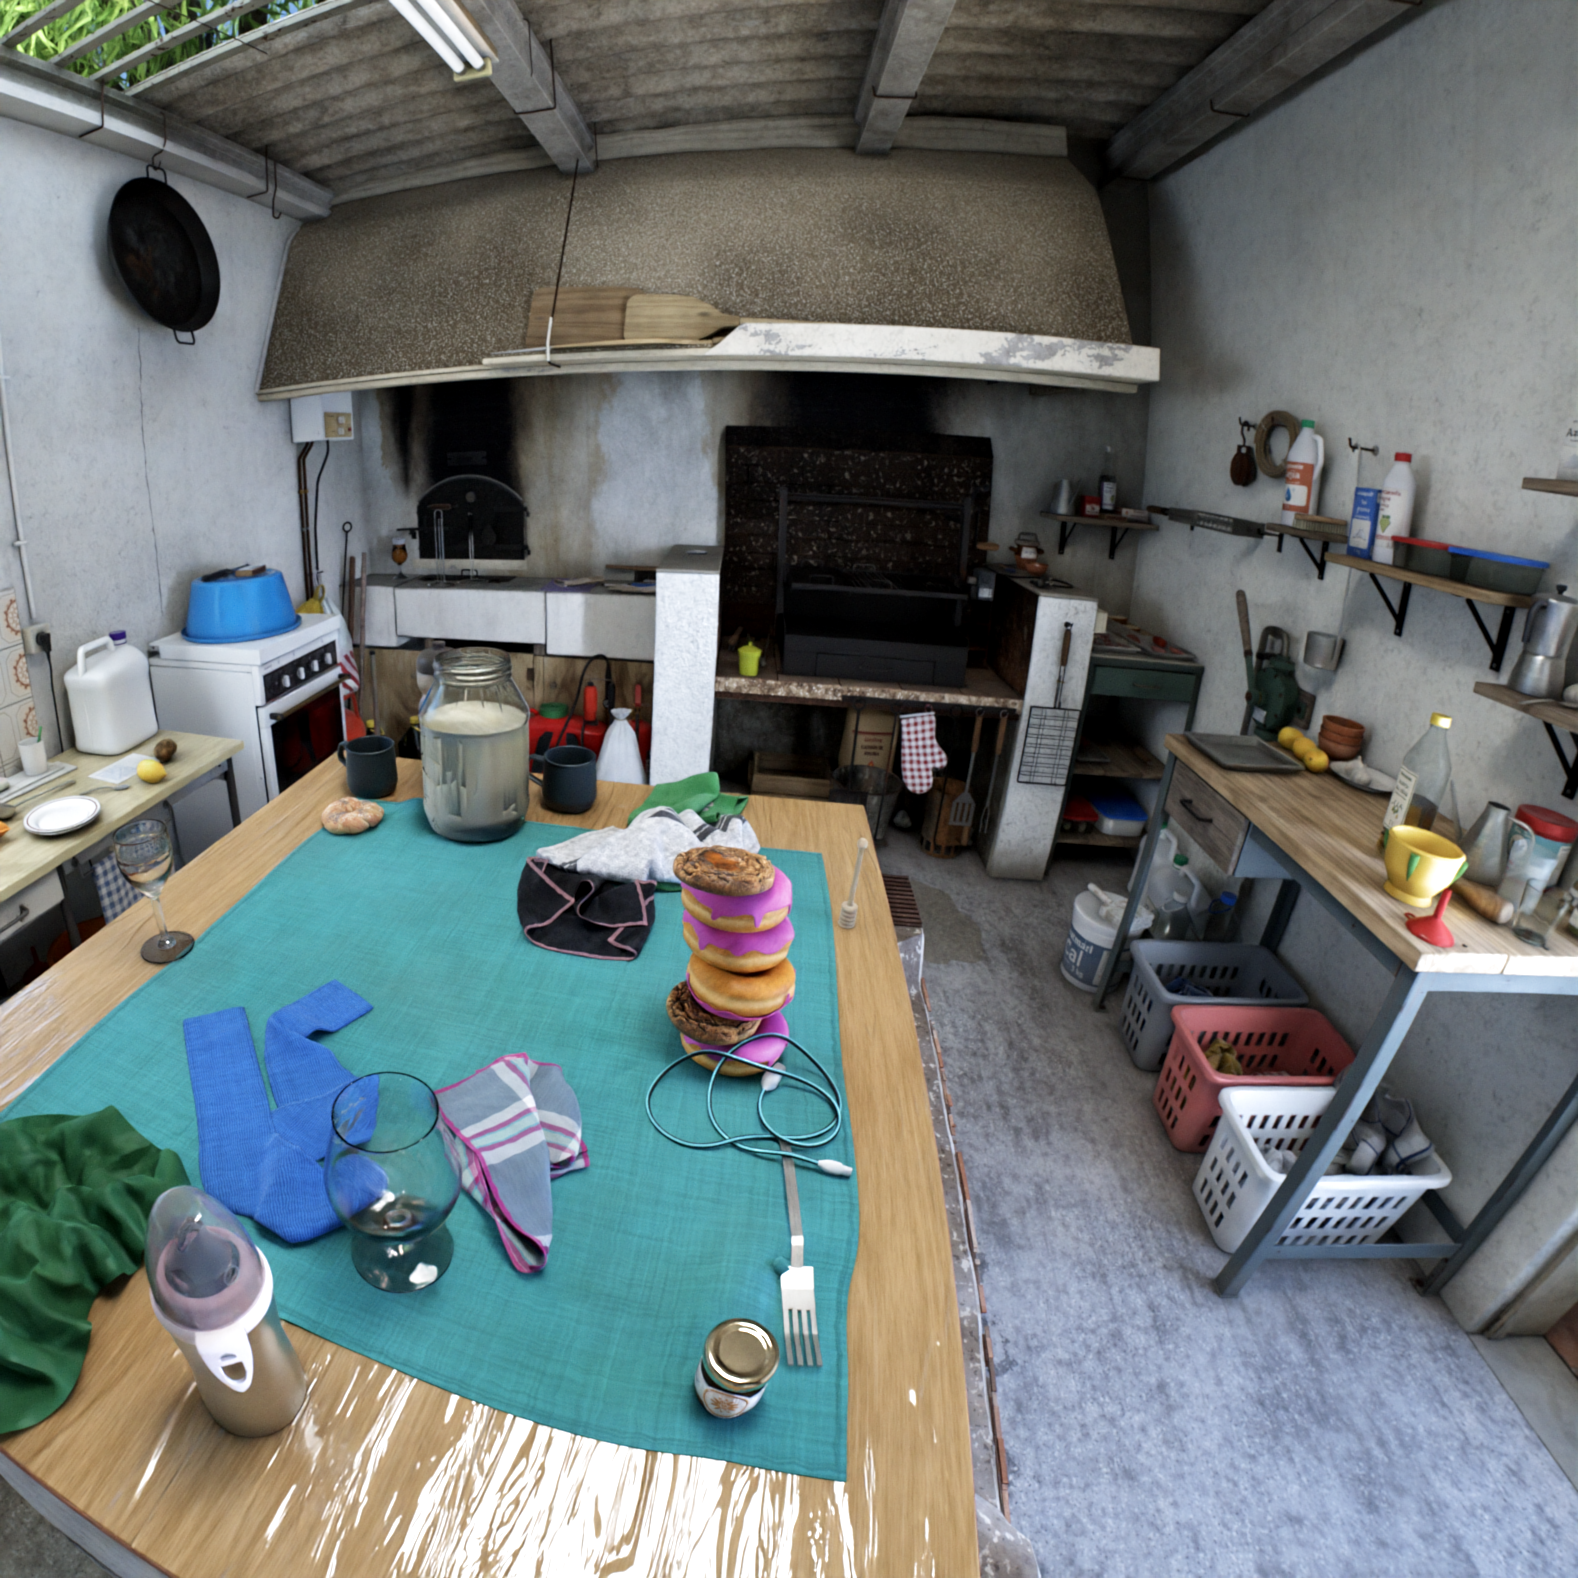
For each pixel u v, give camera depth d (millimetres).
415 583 3624
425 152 2742
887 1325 370
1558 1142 525
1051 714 2242
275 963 819
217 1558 271
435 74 2127
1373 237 1010
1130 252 2172
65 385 2036
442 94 2290
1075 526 2598
